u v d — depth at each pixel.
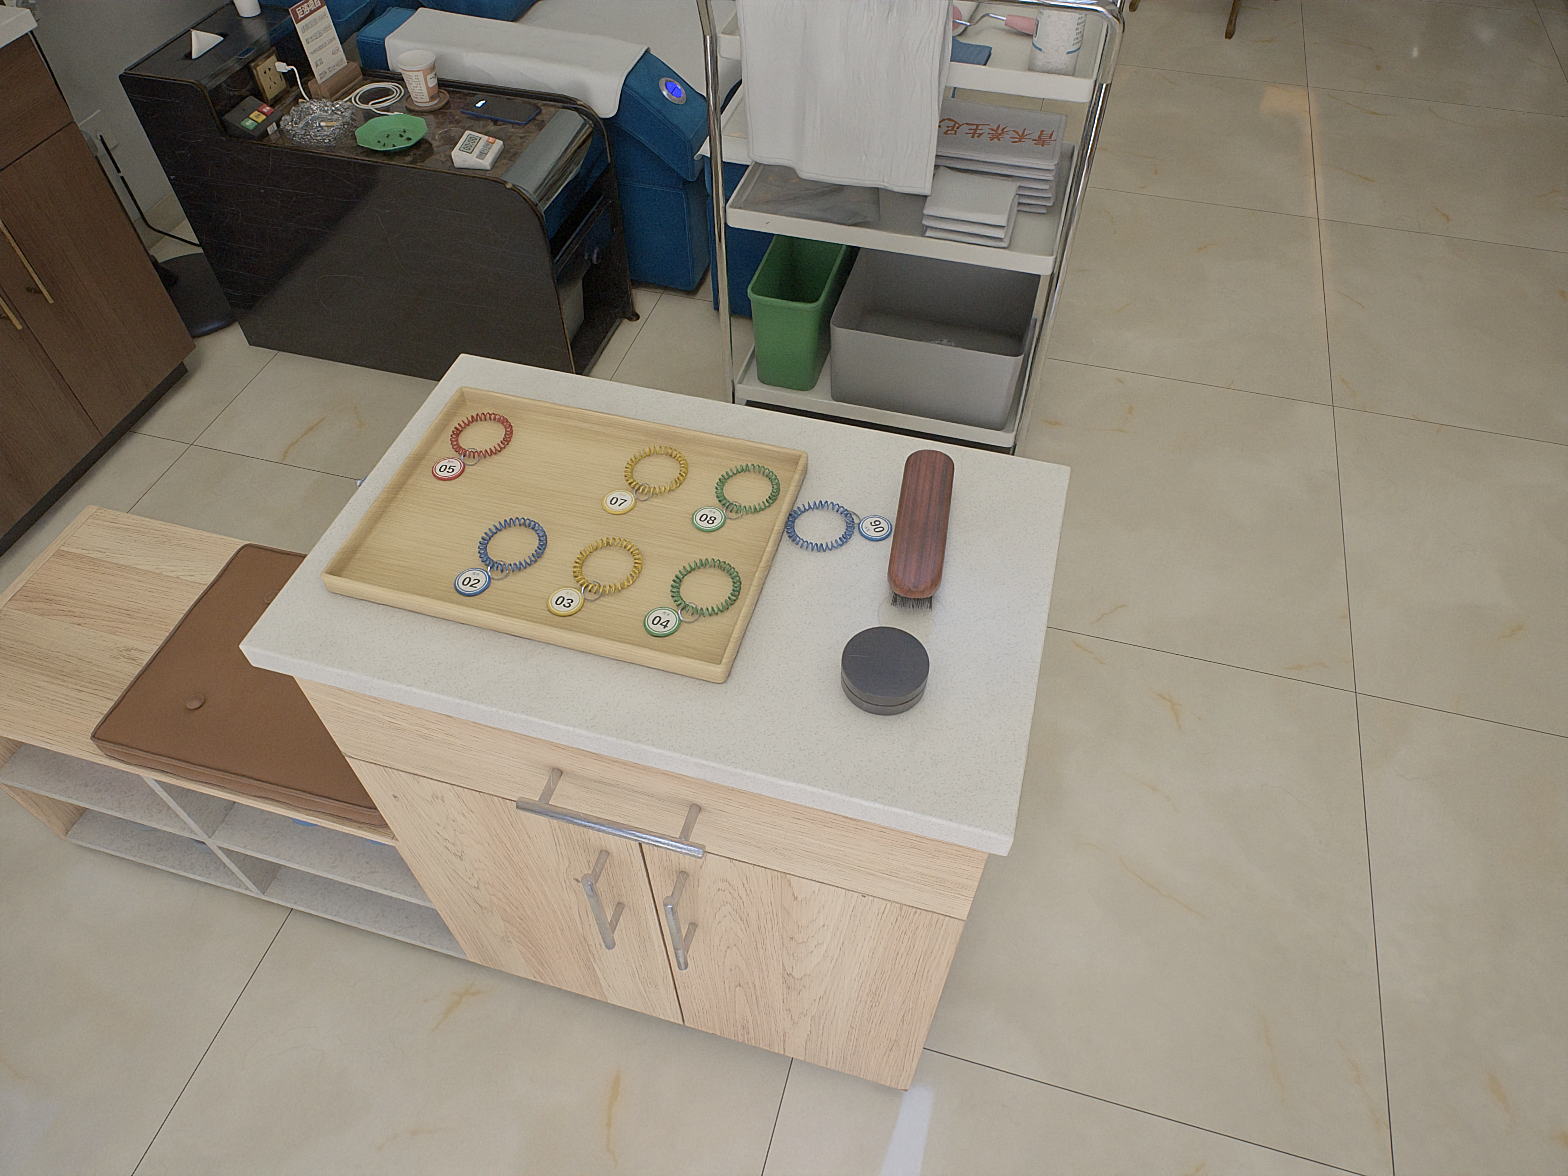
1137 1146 1.392
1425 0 3.735
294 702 1.272
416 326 2.289
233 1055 1.469
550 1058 1.465
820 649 0.854
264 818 1.424
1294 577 2.022
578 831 1.007
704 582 0.894
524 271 2.088
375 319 2.308
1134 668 1.886
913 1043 1.207
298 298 2.325
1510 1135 1.399
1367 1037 1.480
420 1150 1.392
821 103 1.568
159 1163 1.383
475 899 1.253
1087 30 1.667
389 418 2.325
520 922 1.272
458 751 0.943
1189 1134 1.401
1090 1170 1.374
